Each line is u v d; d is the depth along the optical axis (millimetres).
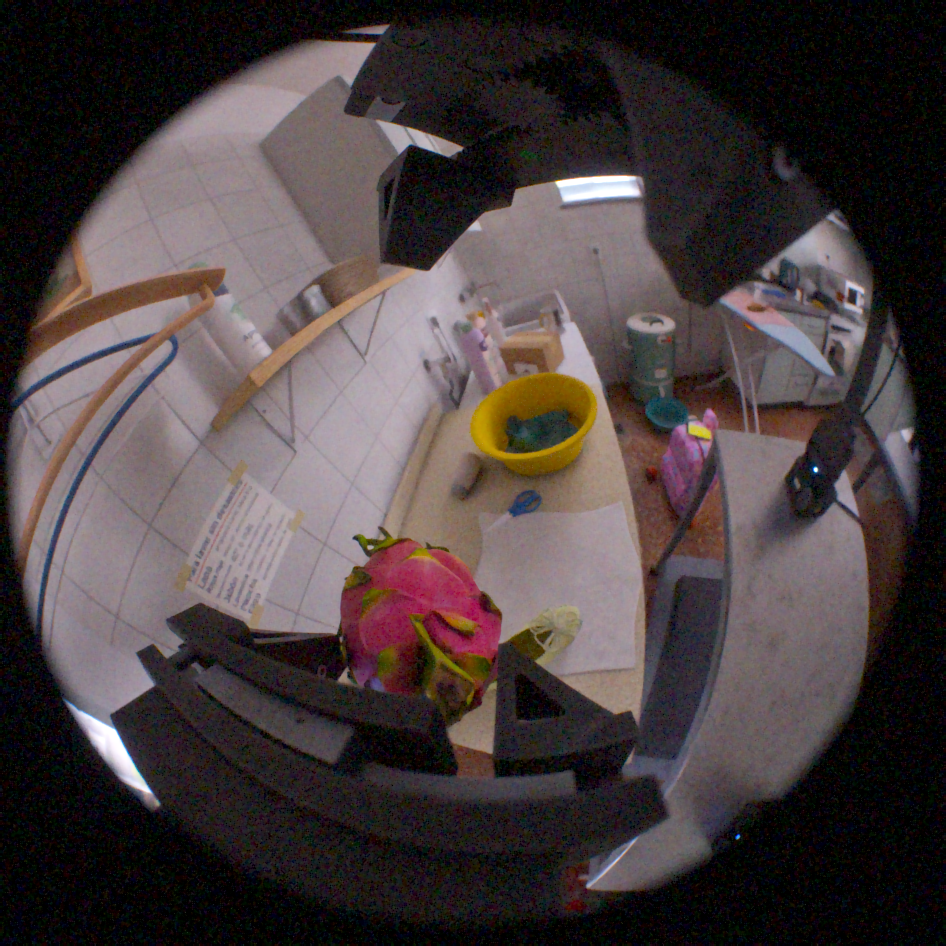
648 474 1282
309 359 467
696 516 1038
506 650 72
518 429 673
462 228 65
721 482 363
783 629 136
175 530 214
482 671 61
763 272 576
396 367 749
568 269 1329
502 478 621
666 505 1166
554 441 578
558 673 315
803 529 185
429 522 627
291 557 396
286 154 213
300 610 387
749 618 191
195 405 254
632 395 1720
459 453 744
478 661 63
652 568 974
